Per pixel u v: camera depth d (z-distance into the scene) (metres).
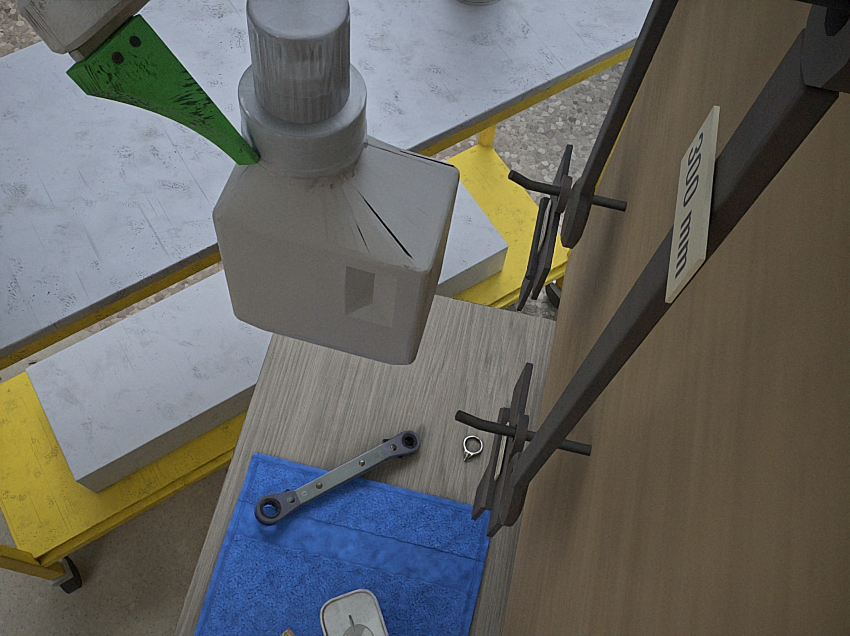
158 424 1.379
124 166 0.899
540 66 0.973
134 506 1.438
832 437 0.155
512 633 0.547
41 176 0.891
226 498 0.769
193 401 1.397
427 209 0.422
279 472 0.776
